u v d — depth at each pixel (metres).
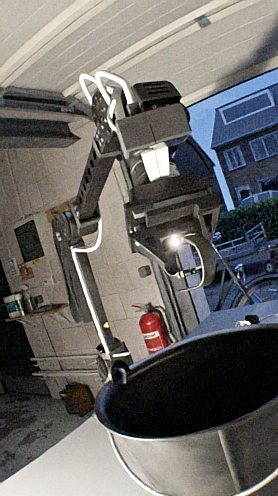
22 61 1.324
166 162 0.394
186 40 1.592
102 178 0.642
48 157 2.820
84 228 0.804
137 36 1.498
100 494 0.592
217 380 0.590
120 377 0.538
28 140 2.226
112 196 2.559
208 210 0.401
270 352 0.533
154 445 0.346
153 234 0.410
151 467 0.371
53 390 3.402
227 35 1.557
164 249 0.428
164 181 0.412
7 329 3.656
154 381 0.573
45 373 3.179
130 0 1.178
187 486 0.351
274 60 1.695
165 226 0.429
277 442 0.340
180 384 0.588
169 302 2.347
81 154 2.637
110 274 2.701
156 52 1.665
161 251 0.404
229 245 9.011
